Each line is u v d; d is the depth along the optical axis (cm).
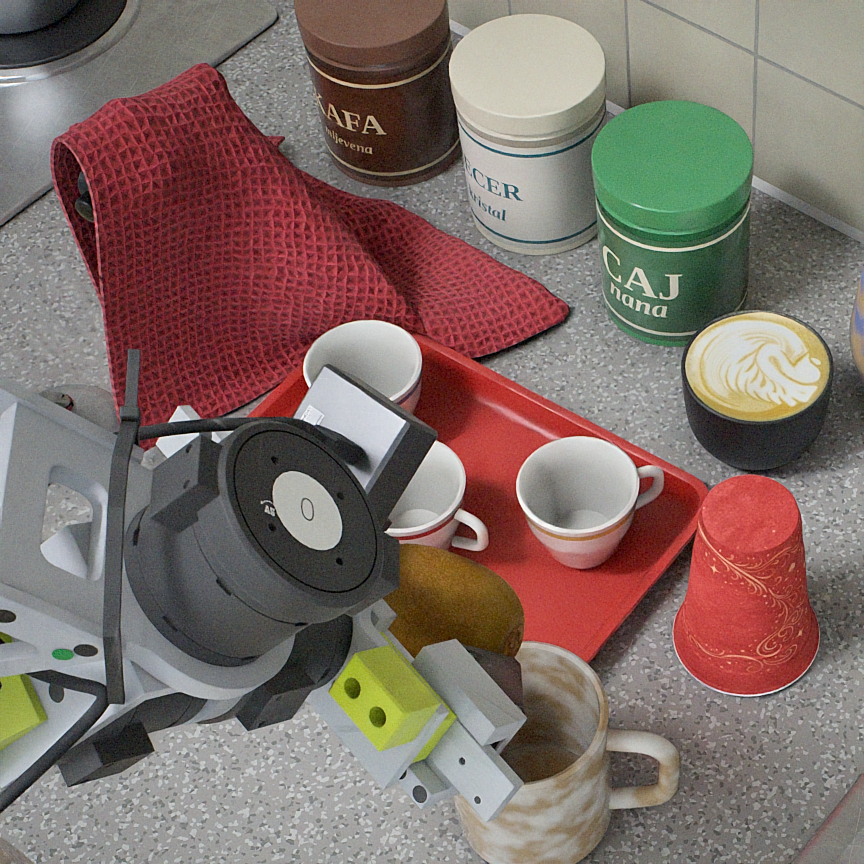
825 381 102.5
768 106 113.5
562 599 100.9
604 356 110.9
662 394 109.3
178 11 126.8
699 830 93.4
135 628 53.7
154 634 54.2
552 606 100.6
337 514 55.3
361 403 63.4
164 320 102.0
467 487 105.0
